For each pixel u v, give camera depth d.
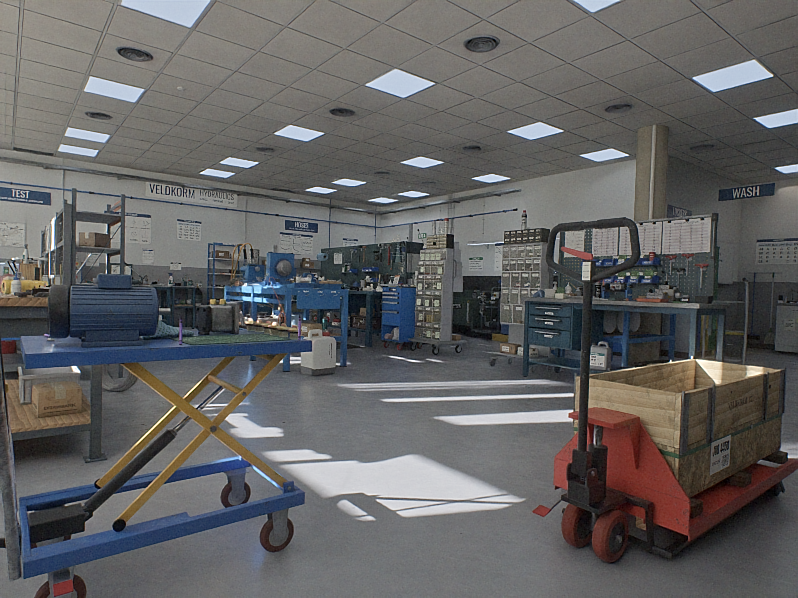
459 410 4.008
